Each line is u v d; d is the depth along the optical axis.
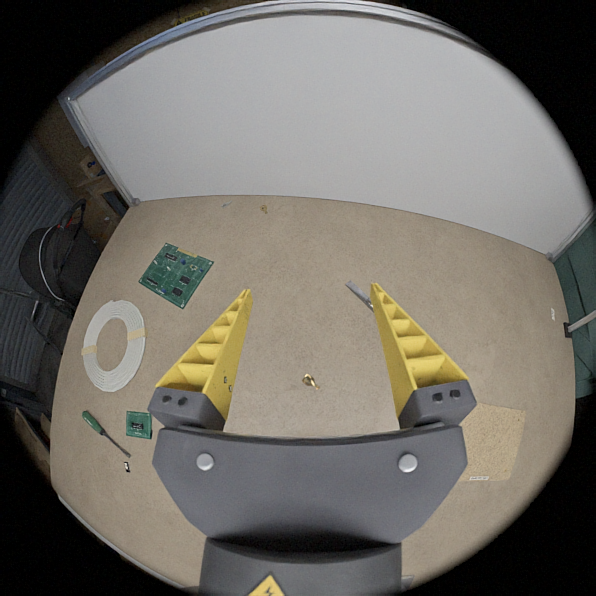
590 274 0.399
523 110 0.222
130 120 0.460
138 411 0.469
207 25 0.217
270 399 0.478
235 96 0.426
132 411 0.466
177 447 0.062
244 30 0.252
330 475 0.054
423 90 0.322
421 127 0.414
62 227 0.617
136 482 0.379
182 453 0.060
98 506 0.317
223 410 0.099
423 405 0.070
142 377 0.508
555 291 0.512
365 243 0.634
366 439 0.062
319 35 0.259
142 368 0.519
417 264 0.595
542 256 0.582
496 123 0.304
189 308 0.584
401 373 0.092
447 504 0.316
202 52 0.298
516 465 0.310
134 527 0.306
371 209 0.691
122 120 0.452
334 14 0.202
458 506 0.305
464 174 0.486
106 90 0.330
